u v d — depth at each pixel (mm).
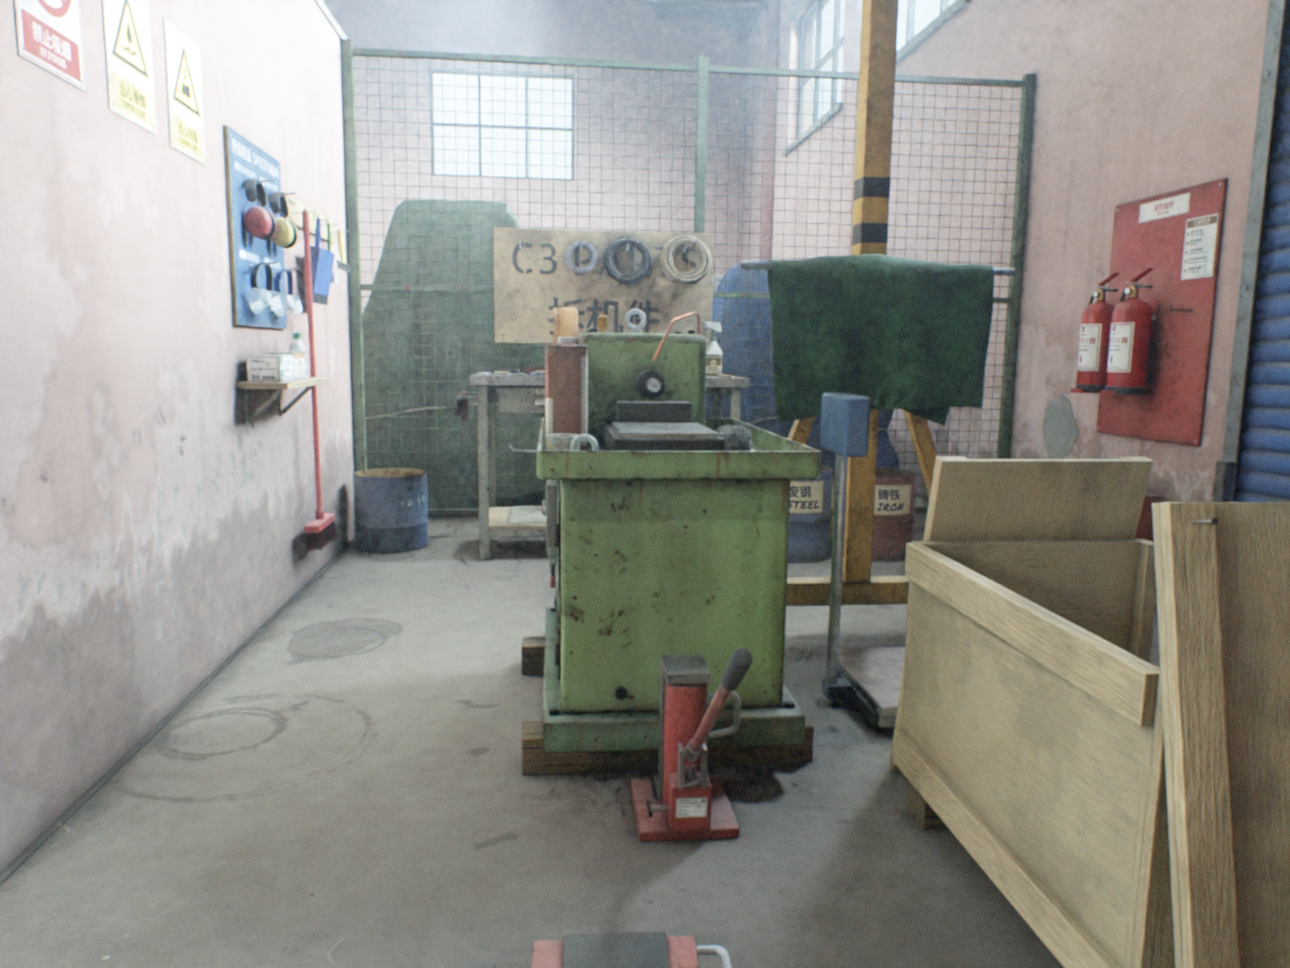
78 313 1899
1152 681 1109
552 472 1844
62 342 1837
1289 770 1086
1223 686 1066
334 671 2667
